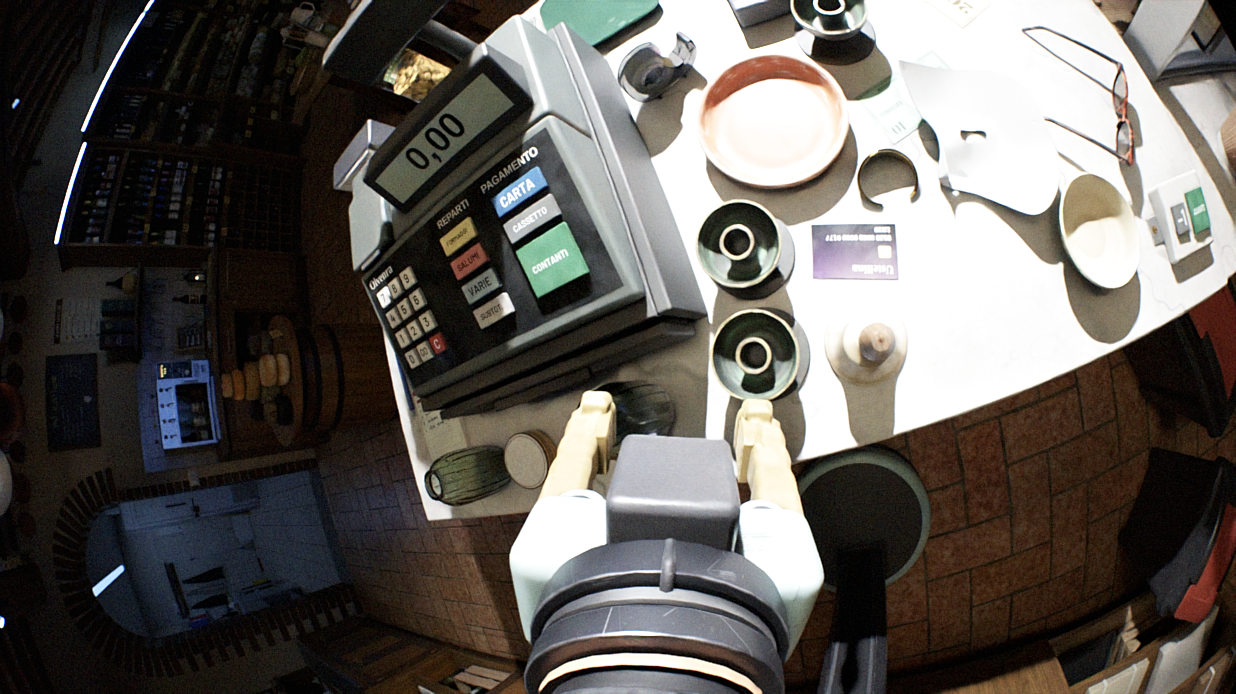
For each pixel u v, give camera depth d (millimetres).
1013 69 228
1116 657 415
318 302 2976
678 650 73
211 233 2496
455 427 648
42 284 1180
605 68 448
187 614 4092
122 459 1708
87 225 1468
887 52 306
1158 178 135
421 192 400
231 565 5204
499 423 607
